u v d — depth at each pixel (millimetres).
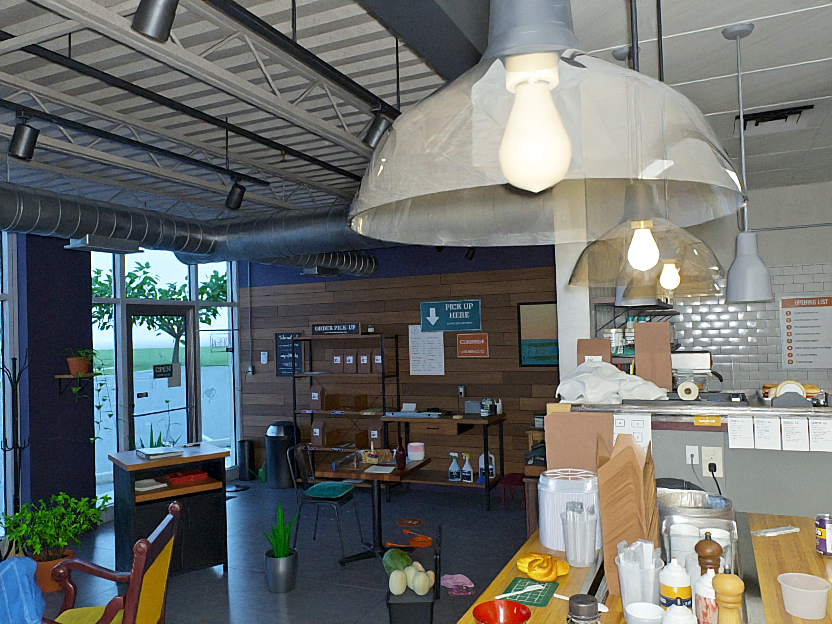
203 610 4327
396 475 4789
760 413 2335
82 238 3801
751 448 2519
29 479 5675
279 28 2518
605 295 3710
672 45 2826
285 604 4382
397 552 4404
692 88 3356
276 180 4935
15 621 2358
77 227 3698
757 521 2400
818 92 3474
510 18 496
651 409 2486
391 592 4204
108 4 2269
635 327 2996
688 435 2571
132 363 6906
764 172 5334
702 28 2671
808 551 2076
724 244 6122
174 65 2151
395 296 7524
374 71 2915
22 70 2867
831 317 5761
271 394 8226
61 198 3617
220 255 4773
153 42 1988
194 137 3871
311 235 4390
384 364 7320
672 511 1890
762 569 1938
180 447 5282
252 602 4432
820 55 2984
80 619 3160
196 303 7747
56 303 5964
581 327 3213
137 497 4664
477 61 1852
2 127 2778
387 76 3012
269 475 7715
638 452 1911
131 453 5077
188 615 4257
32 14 2380
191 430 7643
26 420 5697
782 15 2569
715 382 6143
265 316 8274
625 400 2594
